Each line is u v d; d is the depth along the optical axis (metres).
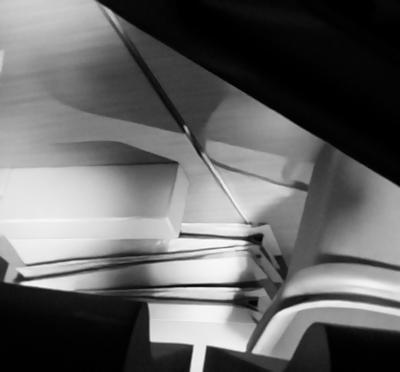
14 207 0.583
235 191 0.588
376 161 0.068
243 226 0.615
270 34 0.069
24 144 0.580
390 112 0.070
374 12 0.069
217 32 0.071
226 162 0.565
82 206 0.570
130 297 0.624
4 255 0.700
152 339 0.654
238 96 0.514
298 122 0.068
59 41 0.499
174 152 0.564
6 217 0.580
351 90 0.070
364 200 0.434
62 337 0.087
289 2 0.068
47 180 0.589
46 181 0.588
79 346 0.087
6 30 0.498
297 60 0.069
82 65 0.512
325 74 0.070
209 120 0.535
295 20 0.068
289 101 0.067
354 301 0.388
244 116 0.527
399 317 0.512
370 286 0.396
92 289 0.639
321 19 0.068
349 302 0.387
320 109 0.068
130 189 0.568
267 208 0.598
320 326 0.093
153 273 0.615
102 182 0.577
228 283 0.614
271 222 0.611
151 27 0.067
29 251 0.661
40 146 0.580
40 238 0.589
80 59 0.508
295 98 0.067
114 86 0.523
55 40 0.499
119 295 0.624
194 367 0.689
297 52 0.069
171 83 0.513
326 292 0.401
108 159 0.580
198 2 0.069
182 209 0.572
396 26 0.073
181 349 0.138
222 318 0.594
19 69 0.523
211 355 0.153
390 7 0.069
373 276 0.397
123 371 0.086
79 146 0.574
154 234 0.565
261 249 0.618
